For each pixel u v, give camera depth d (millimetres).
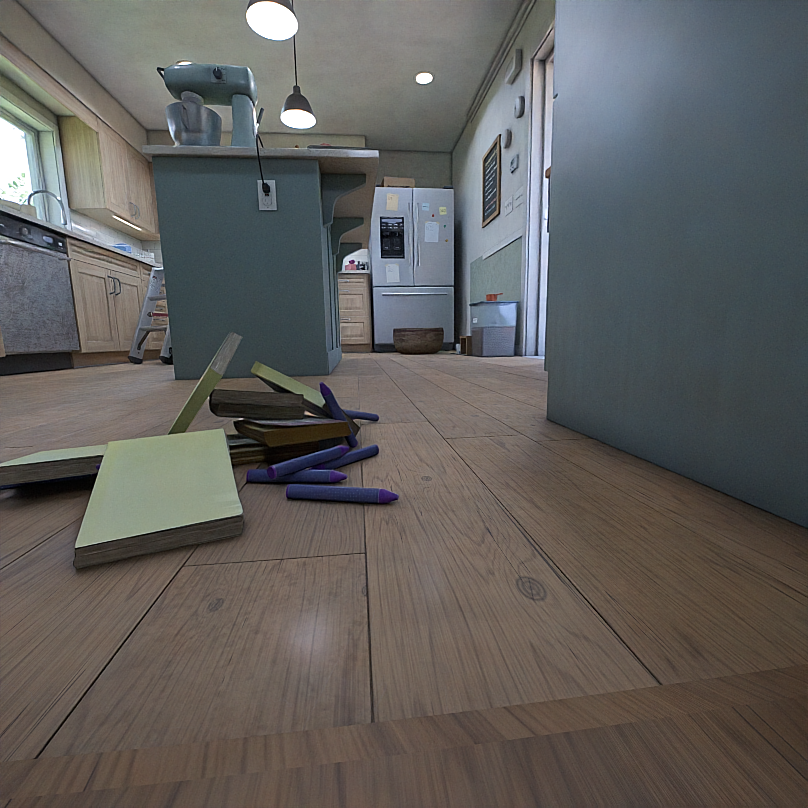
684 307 411
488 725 153
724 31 351
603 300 547
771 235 321
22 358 2299
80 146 3414
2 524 340
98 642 203
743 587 236
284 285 1663
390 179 4437
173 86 1587
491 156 3524
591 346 580
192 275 1618
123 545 279
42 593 243
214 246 1609
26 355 2328
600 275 552
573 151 604
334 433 502
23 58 2617
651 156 447
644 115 455
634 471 443
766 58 316
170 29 2849
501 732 148
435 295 4431
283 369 1717
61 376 2017
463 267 4607
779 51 306
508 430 650
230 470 368
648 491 386
